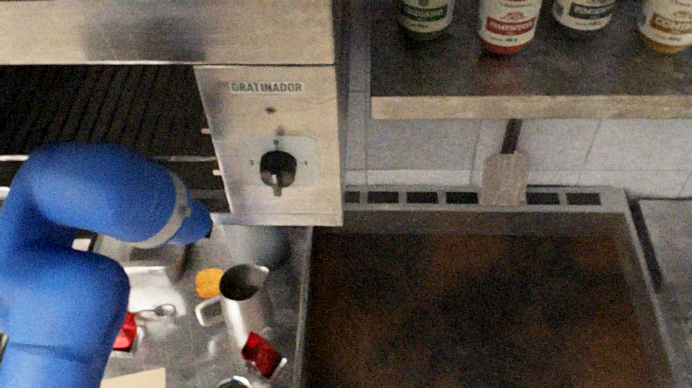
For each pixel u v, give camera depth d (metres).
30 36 0.580
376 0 0.934
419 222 1.279
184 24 0.564
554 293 1.212
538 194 1.265
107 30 0.572
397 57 0.853
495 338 1.159
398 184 1.306
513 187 1.194
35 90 0.810
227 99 0.628
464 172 1.271
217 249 1.300
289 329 1.182
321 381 1.118
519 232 1.291
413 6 0.821
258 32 0.567
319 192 0.731
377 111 0.825
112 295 0.531
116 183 0.534
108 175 0.532
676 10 0.776
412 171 1.274
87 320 0.516
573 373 1.114
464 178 1.284
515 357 1.135
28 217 0.557
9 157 0.740
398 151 1.232
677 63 0.825
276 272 1.260
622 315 1.179
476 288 1.223
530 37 0.825
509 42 0.816
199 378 1.130
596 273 1.236
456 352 1.144
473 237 1.297
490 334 1.164
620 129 1.168
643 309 1.143
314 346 1.159
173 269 1.201
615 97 0.794
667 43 0.811
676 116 0.814
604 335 1.156
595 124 1.161
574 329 1.165
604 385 1.098
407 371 1.125
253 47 0.580
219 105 0.635
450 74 0.828
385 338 1.165
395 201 1.266
